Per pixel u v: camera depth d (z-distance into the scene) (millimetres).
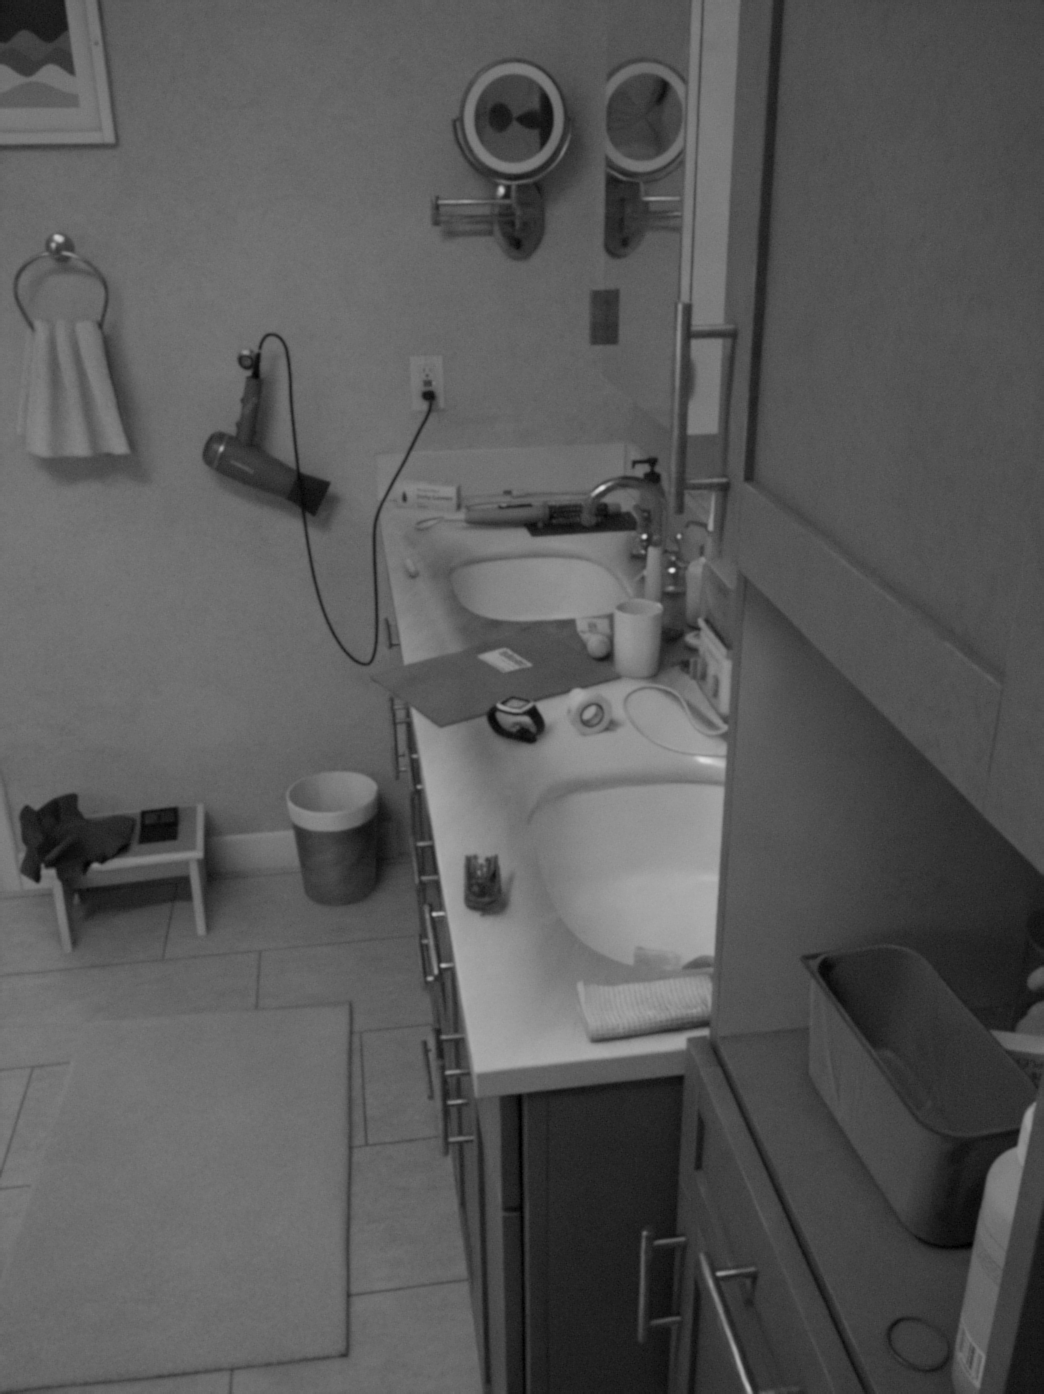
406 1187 2070
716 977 1000
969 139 497
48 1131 2182
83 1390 1739
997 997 1044
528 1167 1083
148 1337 1806
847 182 615
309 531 2689
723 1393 1022
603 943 1475
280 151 2386
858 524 631
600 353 2632
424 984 1851
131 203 2383
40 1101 2265
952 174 512
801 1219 842
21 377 2448
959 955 1019
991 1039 857
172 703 2798
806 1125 922
